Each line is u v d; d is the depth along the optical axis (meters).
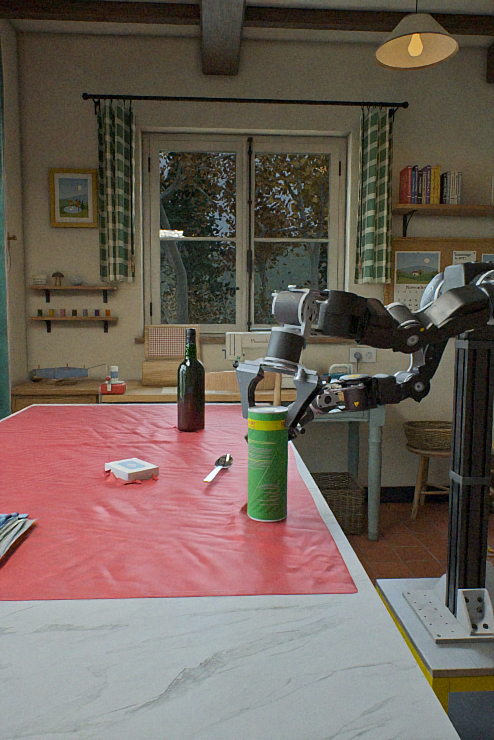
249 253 3.339
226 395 2.690
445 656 1.102
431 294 1.311
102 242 3.144
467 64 3.237
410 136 3.256
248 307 3.377
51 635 0.588
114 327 3.257
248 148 3.305
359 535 2.936
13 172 3.014
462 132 3.272
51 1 2.751
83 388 2.875
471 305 0.987
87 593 0.675
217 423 1.729
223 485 1.103
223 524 0.898
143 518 0.923
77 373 2.998
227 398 2.692
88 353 3.263
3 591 0.679
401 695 0.498
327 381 0.890
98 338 3.258
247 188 3.326
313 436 3.390
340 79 3.203
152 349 3.157
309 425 3.382
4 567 0.743
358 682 0.515
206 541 0.831
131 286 3.241
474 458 1.185
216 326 3.392
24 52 3.088
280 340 0.918
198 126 3.180
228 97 3.175
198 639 0.582
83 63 3.111
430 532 2.981
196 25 3.002
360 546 2.797
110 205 2.992
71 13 2.762
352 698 0.493
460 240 3.315
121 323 3.258
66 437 1.524
